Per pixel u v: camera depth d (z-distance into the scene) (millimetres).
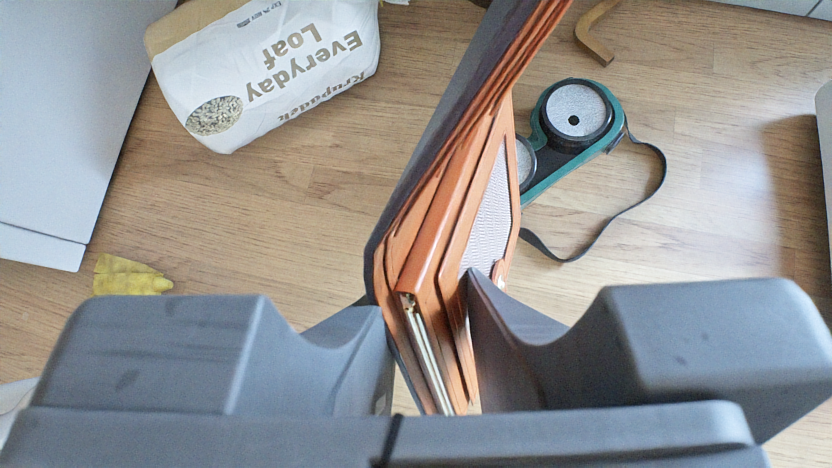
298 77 426
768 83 448
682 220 430
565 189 453
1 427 251
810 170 422
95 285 495
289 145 506
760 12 467
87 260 509
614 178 448
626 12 488
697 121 450
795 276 403
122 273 481
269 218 489
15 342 499
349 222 475
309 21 405
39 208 431
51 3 402
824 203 413
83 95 458
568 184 453
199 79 405
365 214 475
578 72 479
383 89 506
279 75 417
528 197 402
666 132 452
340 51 423
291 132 509
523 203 402
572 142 401
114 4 472
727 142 441
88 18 445
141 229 508
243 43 404
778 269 407
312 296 463
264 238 484
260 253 481
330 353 68
